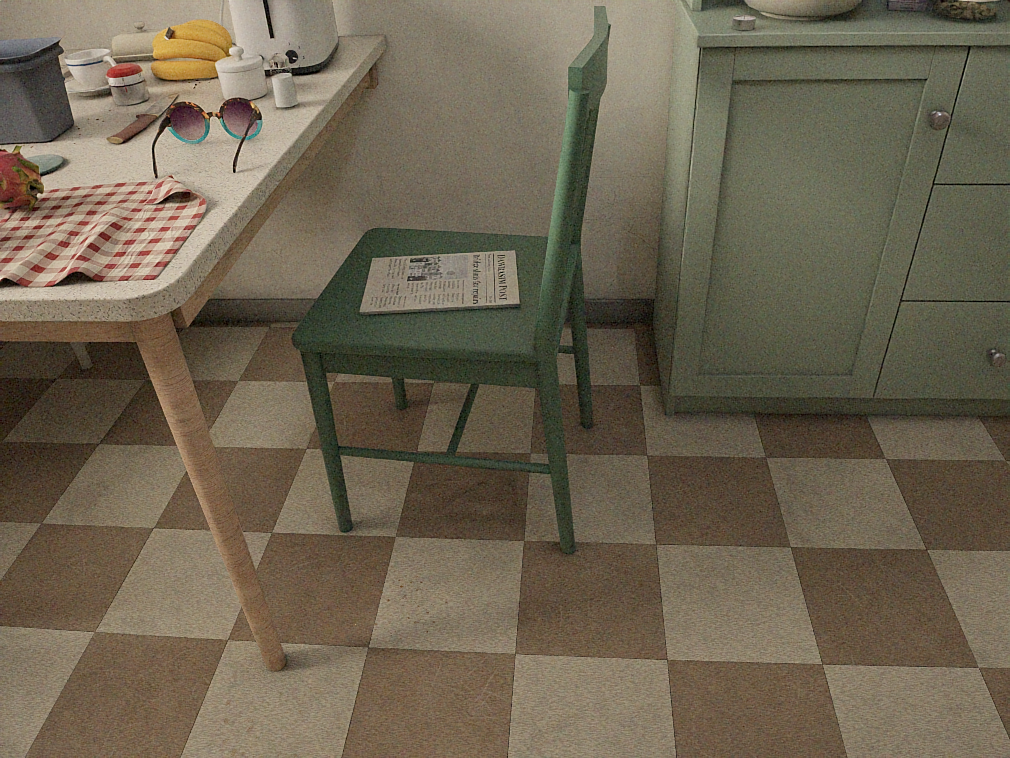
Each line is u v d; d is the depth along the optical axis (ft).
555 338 3.943
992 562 4.598
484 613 4.500
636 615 4.439
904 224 4.755
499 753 3.820
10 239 3.092
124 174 3.616
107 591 4.741
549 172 6.200
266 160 3.660
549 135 6.024
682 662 4.179
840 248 4.913
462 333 4.153
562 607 4.509
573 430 5.774
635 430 5.741
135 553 4.984
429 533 5.019
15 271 2.774
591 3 5.442
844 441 5.532
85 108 4.547
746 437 5.620
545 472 4.481
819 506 5.042
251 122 3.709
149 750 3.898
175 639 4.440
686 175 4.836
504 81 5.810
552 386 4.086
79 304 2.682
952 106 4.319
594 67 3.400
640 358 6.472
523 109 5.922
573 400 6.062
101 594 4.723
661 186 6.192
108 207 3.292
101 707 4.102
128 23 5.760
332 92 4.515
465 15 5.556
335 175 6.358
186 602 4.652
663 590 4.570
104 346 7.010
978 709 3.858
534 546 4.891
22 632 4.514
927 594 4.442
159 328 2.938
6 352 7.011
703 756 3.754
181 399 3.132
